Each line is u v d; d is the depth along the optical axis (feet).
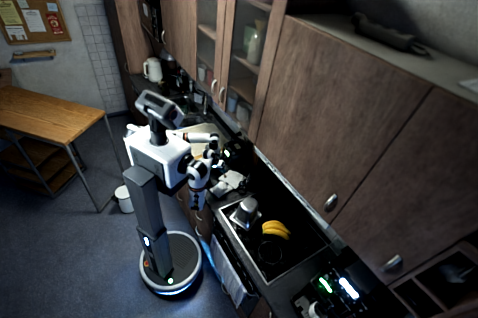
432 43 2.806
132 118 12.457
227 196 5.797
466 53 2.591
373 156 2.654
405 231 2.605
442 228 2.285
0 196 8.517
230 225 5.244
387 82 2.303
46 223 8.035
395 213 2.640
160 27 7.071
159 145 3.920
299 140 3.570
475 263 2.152
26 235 7.683
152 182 3.998
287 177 4.094
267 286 4.467
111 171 9.885
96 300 6.680
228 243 5.357
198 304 6.910
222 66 4.789
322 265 4.877
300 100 3.312
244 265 4.733
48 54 9.086
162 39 7.005
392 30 2.627
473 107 1.843
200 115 8.019
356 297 3.400
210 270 7.609
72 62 9.989
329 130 3.052
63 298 6.620
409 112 2.222
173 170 3.894
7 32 8.399
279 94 3.633
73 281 6.937
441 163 2.130
